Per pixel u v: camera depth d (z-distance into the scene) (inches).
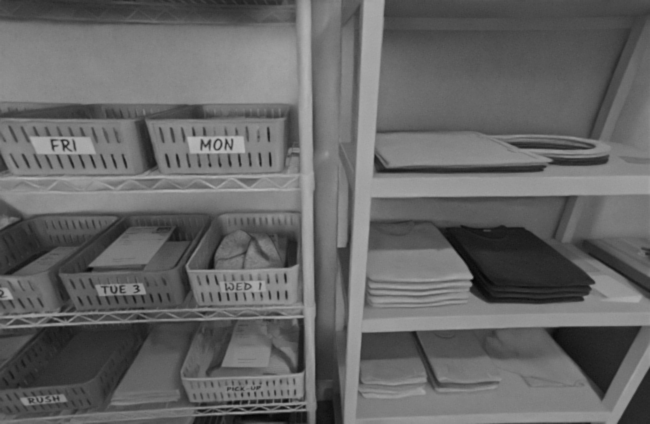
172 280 29.88
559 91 38.43
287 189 26.23
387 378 38.38
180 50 34.72
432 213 44.40
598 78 38.06
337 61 35.91
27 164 26.82
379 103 38.01
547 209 45.00
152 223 43.00
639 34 34.55
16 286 29.09
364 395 39.23
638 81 38.45
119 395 36.88
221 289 30.32
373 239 37.81
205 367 41.39
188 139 24.37
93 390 35.60
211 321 46.44
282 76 36.29
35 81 35.38
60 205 41.35
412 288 30.92
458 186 25.53
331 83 36.84
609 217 46.00
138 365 40.51
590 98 38.96
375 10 20.26
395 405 38.64
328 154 40.28
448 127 39.57
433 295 32.14
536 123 39.89
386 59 36.07
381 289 31.52
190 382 38.04
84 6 31.66
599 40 36.38
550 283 31.59
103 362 42.13
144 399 36.94
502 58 36.60
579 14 32.89
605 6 29.34
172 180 40.68
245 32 34.31
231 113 35.89
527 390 40.67
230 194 41.84
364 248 27.49
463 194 25.84
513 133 40.27
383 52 35.75
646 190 26.47
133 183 40.60
